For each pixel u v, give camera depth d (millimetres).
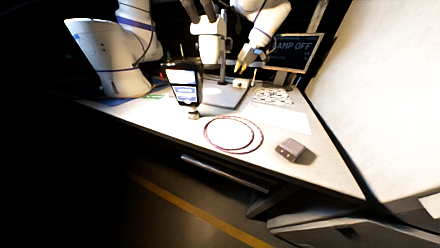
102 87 431
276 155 228
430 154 147
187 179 975
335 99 398
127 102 427
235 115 362
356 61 342
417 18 197
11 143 1236
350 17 424
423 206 158
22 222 659
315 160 219
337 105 379
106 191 864
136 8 420
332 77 452
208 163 387
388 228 197
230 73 4428
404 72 206
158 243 636
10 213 690
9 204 733
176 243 640
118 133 1463
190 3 281
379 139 222
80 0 638
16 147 1189
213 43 366
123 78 426
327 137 280
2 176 900
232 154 228
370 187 213
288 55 518
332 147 250
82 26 305
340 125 341
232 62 769
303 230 381
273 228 598
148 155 1179
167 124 310
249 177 348
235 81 561
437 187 133
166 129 291
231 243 647
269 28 420
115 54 379
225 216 760
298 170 200
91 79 729
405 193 161
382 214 206
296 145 217
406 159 172
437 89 155
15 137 1326
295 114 377
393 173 184
